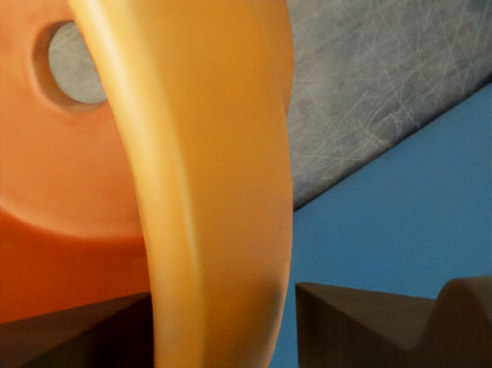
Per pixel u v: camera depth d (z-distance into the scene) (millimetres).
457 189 463
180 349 97
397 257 448
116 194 231
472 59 508
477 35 503
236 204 106
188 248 95
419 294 424
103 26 90
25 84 228
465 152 480
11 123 233
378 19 482
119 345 109
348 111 498
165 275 95
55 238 237
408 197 475
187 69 98
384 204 479
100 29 90
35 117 230
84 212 235
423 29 492
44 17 222
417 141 504
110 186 231
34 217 239
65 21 222
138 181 93
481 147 478
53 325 101
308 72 482
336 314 101
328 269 463
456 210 453
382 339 82
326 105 493
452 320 63
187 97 97
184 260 95
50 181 235
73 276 226
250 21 118
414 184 480
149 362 124
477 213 445
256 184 112
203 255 97
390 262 447
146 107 91
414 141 505
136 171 93
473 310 59
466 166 472
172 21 98
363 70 491
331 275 459
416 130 515
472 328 59
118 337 109
